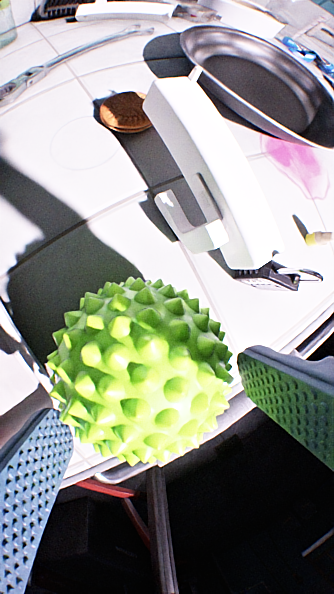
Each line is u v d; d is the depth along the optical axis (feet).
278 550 4.051
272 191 0.527
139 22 0.306
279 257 0.555
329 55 0.543
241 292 0.538
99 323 0.242
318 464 5.159
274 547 4.343
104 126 0.402
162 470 2.312
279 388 0.204
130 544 3.096
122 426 0.220
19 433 0.194
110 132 0.409
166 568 1.125
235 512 4.532
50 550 2.082
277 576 3.103
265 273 0.405
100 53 0.332
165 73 0.401
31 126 0.350
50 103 0.347
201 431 0.267
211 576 3.849
